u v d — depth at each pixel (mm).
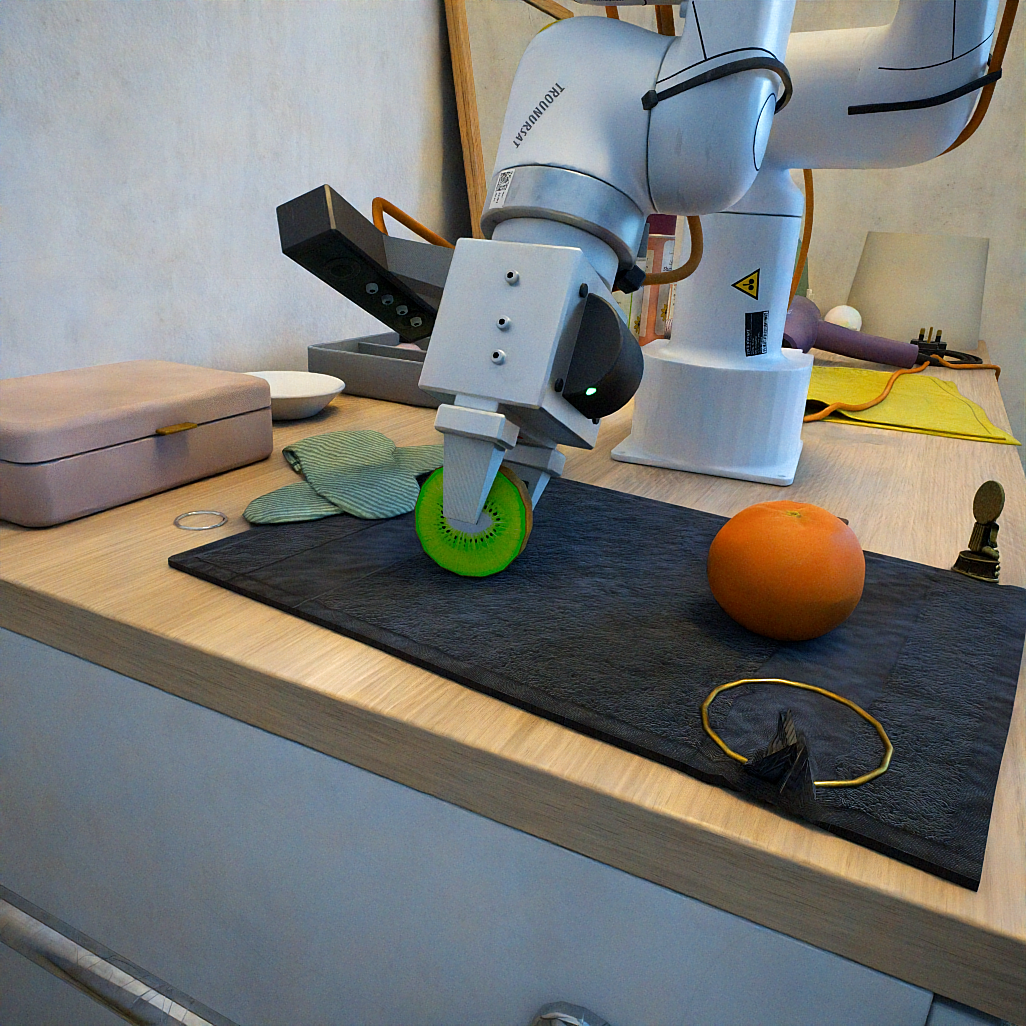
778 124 520
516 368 354
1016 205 1405
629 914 265
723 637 348
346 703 297
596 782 260
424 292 435
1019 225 1411
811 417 758
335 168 868
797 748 265
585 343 366
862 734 286
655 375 591
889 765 269
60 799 407
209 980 393
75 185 619
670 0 383
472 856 290
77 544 414
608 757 272
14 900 332
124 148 648
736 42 339
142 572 387
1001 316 1460
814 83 499
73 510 437
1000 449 703
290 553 407
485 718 289
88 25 603
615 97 360
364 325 965
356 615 349
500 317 357
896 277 1305
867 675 324
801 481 583
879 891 224
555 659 323
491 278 365
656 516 487
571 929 279
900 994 230
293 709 310
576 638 340
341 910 332
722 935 251
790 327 1004
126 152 650
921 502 551
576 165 363
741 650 338
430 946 314
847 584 328
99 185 636
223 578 377
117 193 650
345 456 547
